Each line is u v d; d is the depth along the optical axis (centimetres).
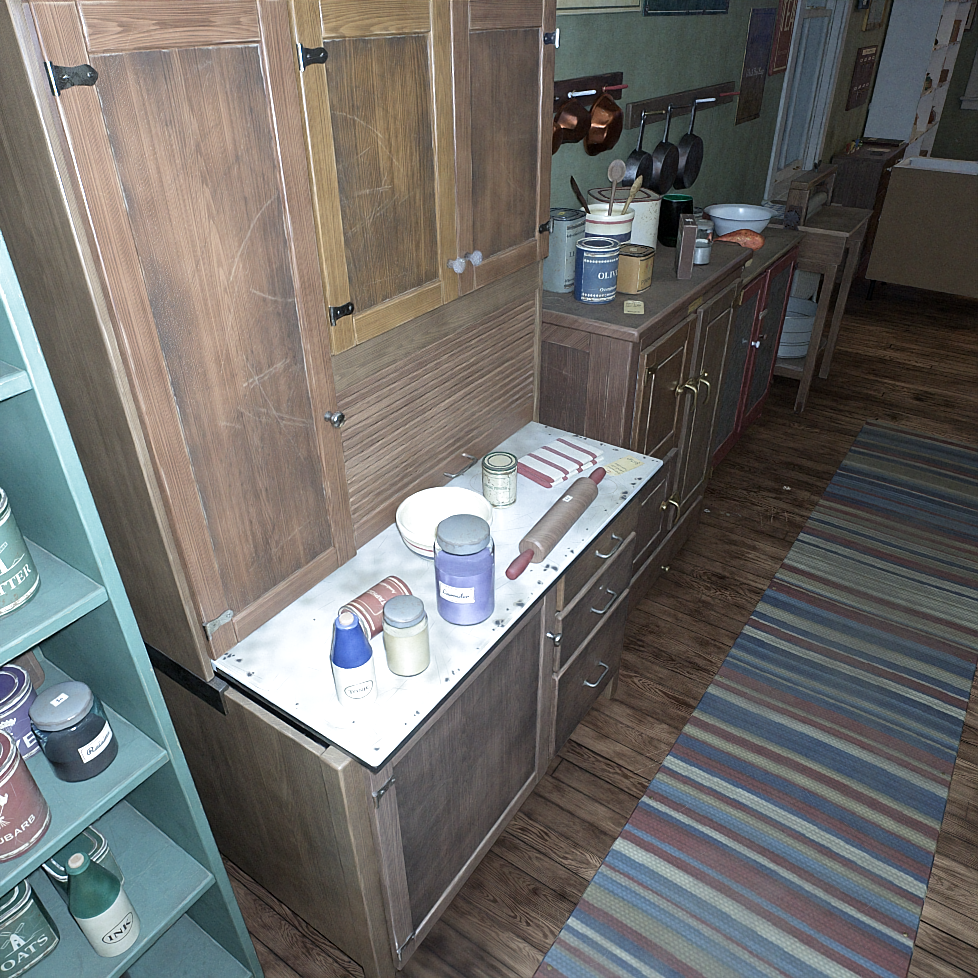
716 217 310.2
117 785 108.0
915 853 180.3
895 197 477.6
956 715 215.3
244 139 98.1
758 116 363.3
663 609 256.1
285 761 122.0
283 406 118.2
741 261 232.8
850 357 434.3
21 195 87.8
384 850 125.4
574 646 175.1
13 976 116.1
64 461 86.0
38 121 78.9
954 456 337.9
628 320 186.4
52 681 125.1
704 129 313.8
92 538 92.0
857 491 314.8
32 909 114.7
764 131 379.9
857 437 353.7
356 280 123.2
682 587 265.5
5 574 89.0
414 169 126.5
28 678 110.0
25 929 114.5
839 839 183.9
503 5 131.5
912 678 227.5
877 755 204.4
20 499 99.8
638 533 229.8
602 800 194.9
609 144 235.5
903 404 383.1
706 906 170.8
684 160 294.1
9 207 90.7
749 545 285.4
